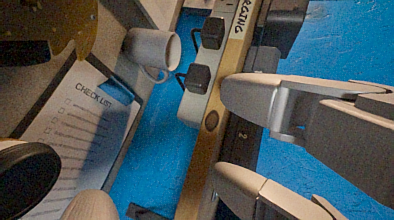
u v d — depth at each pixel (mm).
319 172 405
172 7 520
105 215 54
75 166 356
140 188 464
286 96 79
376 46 467
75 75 312
